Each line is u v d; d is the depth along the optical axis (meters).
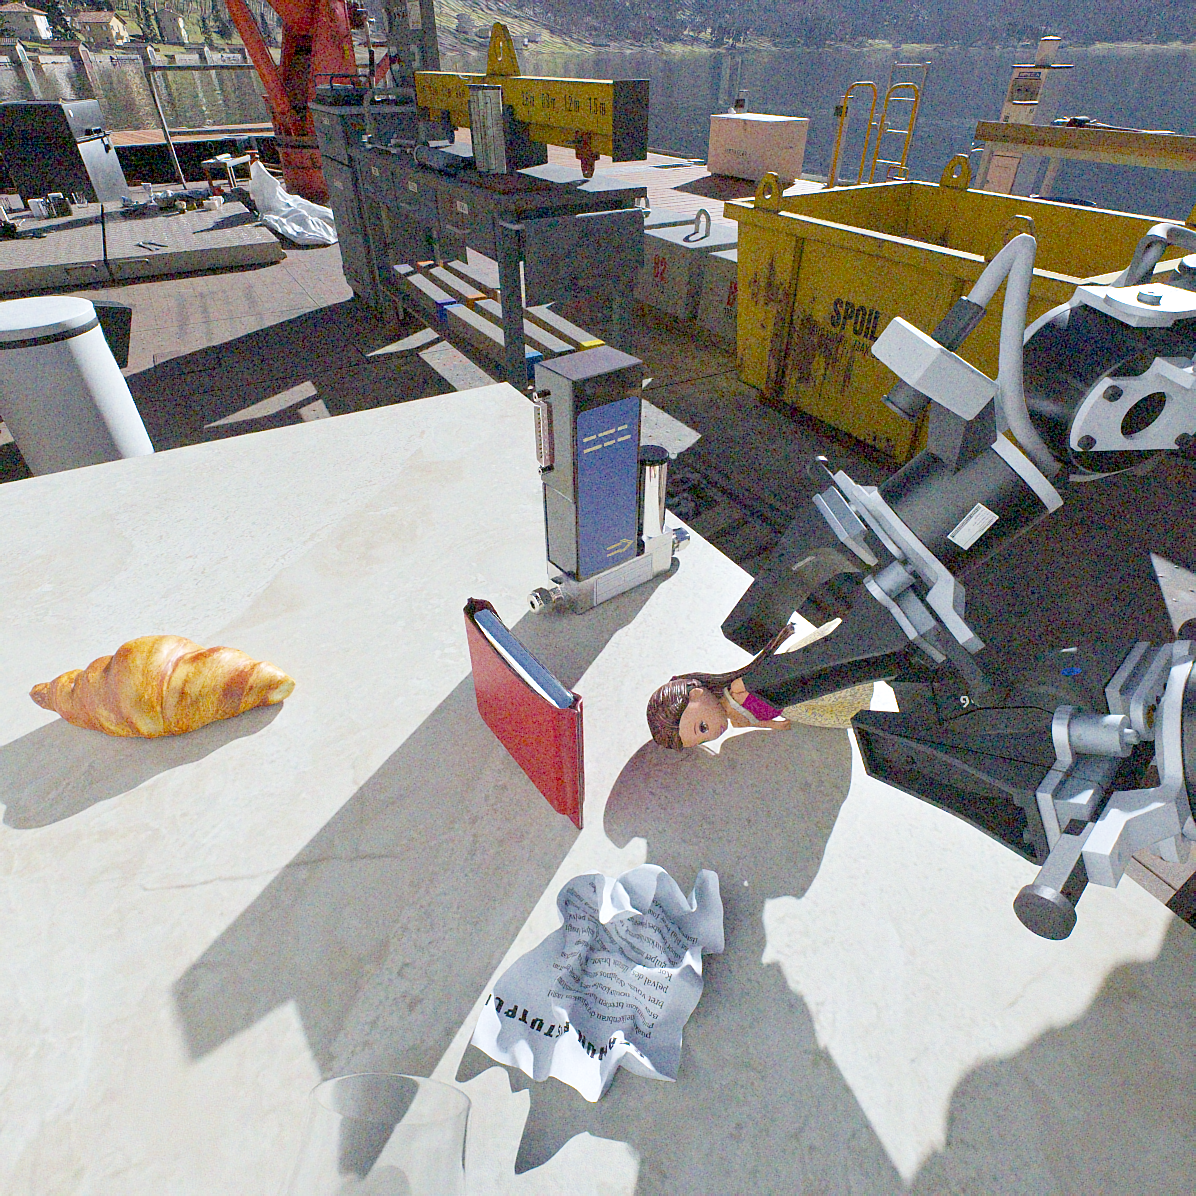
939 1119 0.250
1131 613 1.764
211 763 0.378
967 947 0.298
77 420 1.867
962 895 0.317
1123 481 2.300
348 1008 0.280
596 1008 0.278
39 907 0.314
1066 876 0.181
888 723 0.271
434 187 2.271
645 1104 0.254
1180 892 0.386
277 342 3.451
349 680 0.427
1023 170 5.328
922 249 1.871
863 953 0.296
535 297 2.059
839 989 0.285
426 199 2.430
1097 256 2.311
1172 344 0.263
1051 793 0.202
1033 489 0.291
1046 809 0.204
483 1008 0.276
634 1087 0.259
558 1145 0.245
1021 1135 0.247
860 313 2.157
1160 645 1.669
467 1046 0.270
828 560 0.367
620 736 0.391
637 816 0.350
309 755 0.382
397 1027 0.275
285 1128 0.249
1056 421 0.287
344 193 3.454
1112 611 1.770
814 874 0.325
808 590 0.383
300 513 0.582
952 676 0.290
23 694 0.419
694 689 0.368
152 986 0.288
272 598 0.492
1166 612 1.766
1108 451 0.290
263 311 3.866
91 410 1.880
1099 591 1.836
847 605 1.599
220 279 4.417
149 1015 0.279
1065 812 0.201
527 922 0.308
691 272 3.326
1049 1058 0.265
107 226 5.117
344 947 0.300
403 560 0.527
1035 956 0.295
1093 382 0.270
